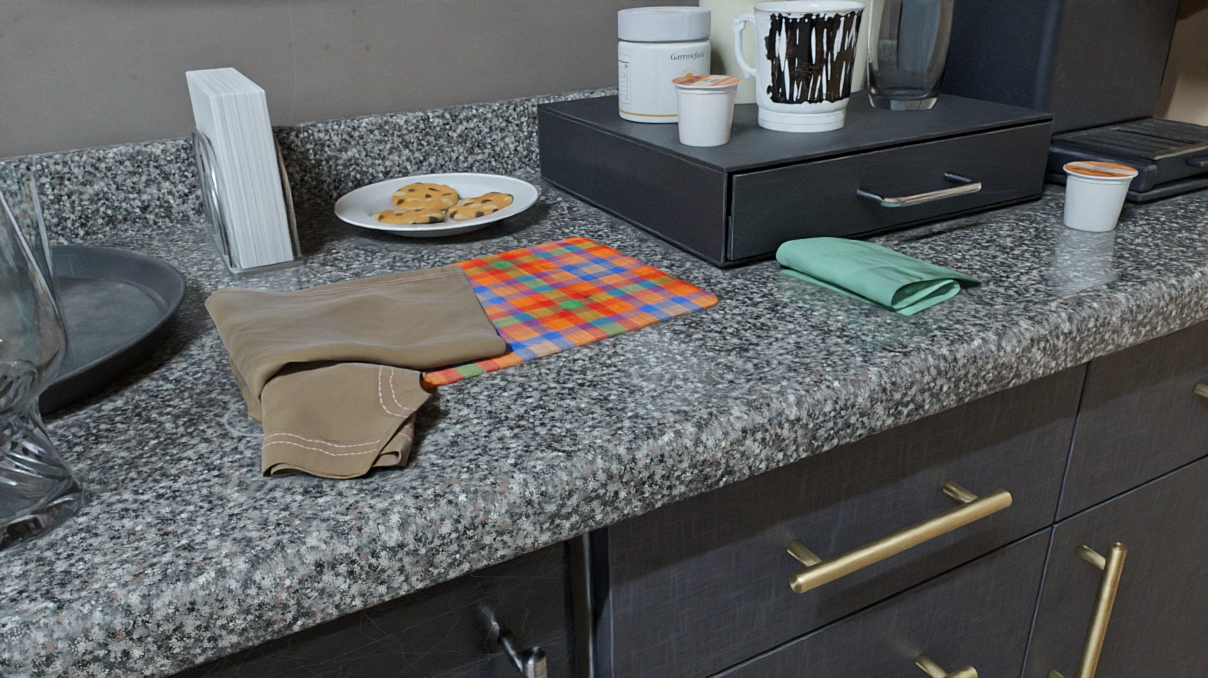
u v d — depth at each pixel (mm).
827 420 481
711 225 641
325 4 806
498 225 762
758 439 461
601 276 638
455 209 769
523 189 799
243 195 648
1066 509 686
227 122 626
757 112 786
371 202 786
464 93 893
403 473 417
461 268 657
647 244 706
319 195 839
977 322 549
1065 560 714
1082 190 695
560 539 423
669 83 736
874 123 730
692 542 507
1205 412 736
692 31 726
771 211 640
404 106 870
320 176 834
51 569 360
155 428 462
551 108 831
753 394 474
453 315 564
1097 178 684
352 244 727
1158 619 836
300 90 821
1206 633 902
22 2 703
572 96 926
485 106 887
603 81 959
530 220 773
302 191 831
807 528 550
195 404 485
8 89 719
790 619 574
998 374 538
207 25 768
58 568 360
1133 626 816
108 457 437
